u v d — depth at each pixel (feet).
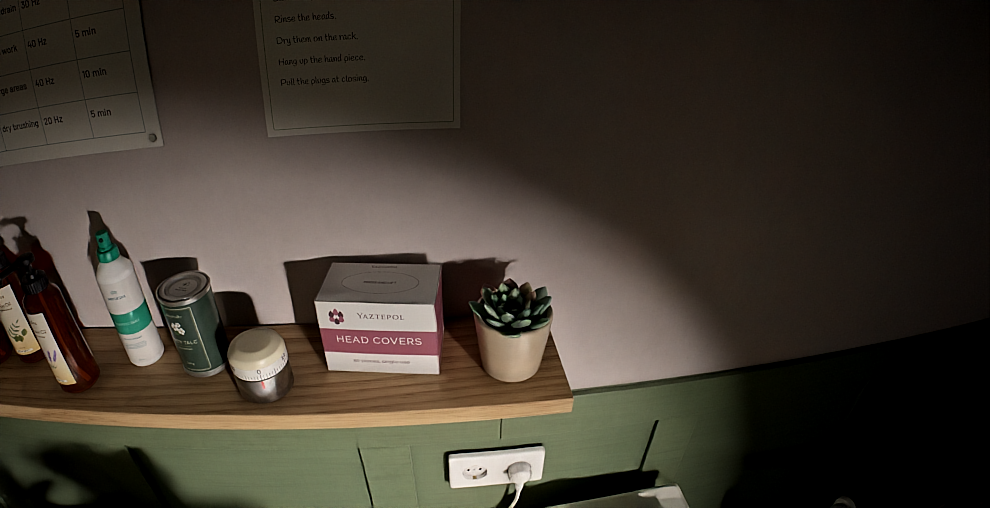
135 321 1.672
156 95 1.533
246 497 2.618
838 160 2.026
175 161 1.658
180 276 1.711
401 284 1.779
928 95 1.917
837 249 2.281
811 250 2.256
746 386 2.627
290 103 1.625
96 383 1.652
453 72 1.657
